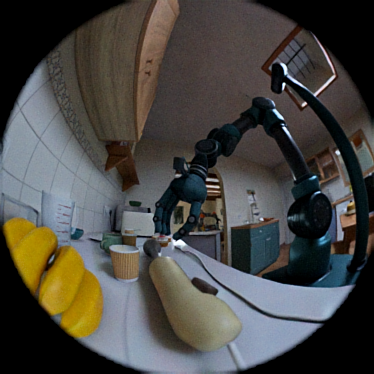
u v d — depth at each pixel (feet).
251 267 3.915
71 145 0.962
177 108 4.399
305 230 0.543
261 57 1.608
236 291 0.337
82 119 1.059
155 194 5.363
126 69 0.714
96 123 1.387
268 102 1.004
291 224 0.774
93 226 1.778
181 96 3.798
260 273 3.988
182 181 0.827
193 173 0.944
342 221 0.901
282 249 6.311
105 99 1.026
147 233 2.406
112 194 3.094
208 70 2.641
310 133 4.372
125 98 1.128
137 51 0.525
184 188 0.818
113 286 0.324
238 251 4.987
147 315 0.192
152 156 5.988
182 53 1.974
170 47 1.700
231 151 1.196
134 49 0.484
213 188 17.197
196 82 3.171
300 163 0.745
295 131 4.744
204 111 4.591
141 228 2.392
